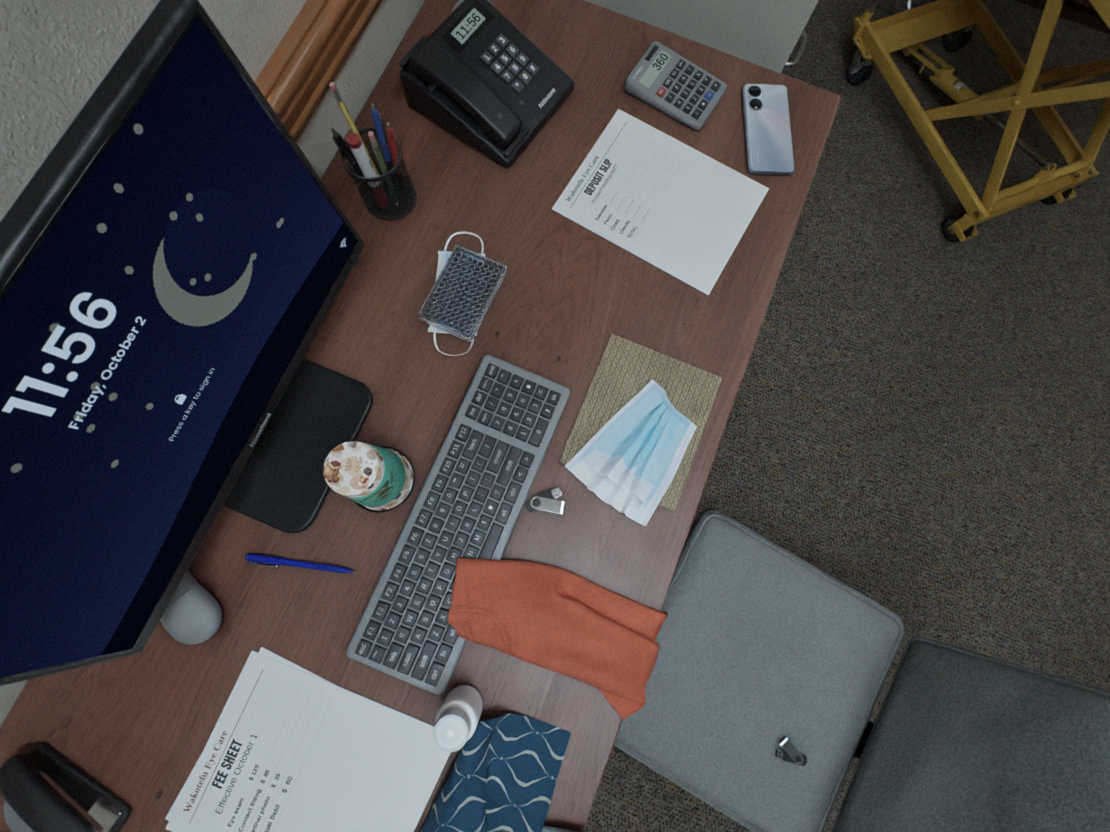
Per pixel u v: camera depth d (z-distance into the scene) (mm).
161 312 443
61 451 407
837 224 1681
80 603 475
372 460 604
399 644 673
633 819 1318
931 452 1541
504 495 720
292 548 709
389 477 636
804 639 978
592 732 678
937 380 1587
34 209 337
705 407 767
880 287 1642
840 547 1475
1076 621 1459
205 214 448
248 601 693
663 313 799
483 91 775
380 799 651
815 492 1503
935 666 887
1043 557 1491
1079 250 1696
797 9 903
